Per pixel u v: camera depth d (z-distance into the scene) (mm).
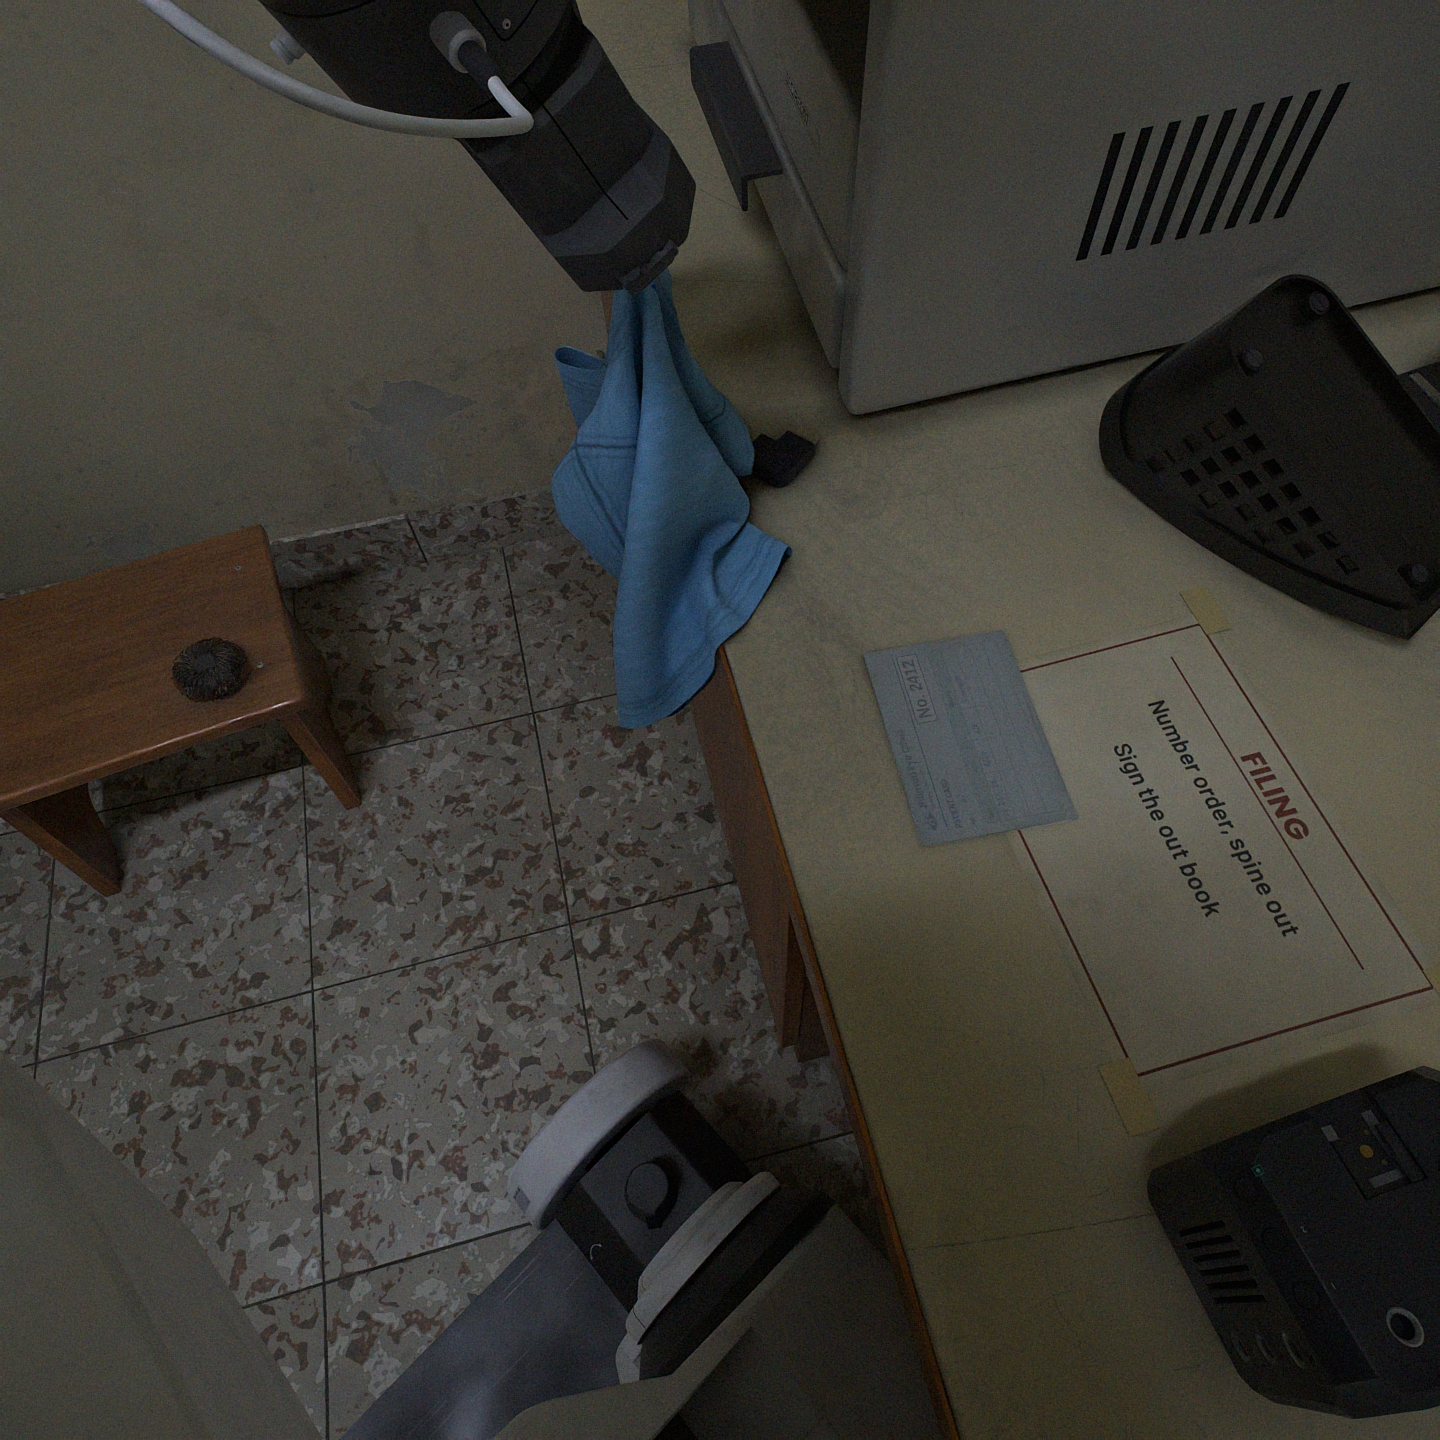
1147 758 532
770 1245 562
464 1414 905
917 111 488
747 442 576
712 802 1359
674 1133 971
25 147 998
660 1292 570
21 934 1304
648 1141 963
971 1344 412
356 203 1107
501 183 351
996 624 576
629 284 378
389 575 1560
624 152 361
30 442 1255
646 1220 907
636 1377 655
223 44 208
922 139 501
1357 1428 399
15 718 1140
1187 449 567
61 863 1247
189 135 1017
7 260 1076
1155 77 505
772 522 617
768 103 668
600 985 1247
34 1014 1256
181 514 1397
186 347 1198
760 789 532
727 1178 960
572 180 357
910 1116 453
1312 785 523
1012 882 503
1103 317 626
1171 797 522
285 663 1164
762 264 729
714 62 716
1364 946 483
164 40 951
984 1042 467
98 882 1297
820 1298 544
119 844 1359
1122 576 589
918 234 544
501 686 1458
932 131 499
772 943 941
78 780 1112
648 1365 565
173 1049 1229
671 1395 442
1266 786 523
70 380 1200
